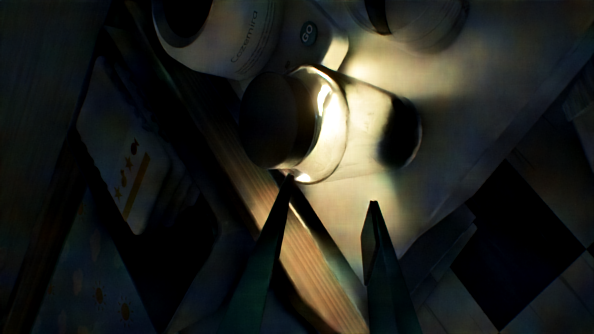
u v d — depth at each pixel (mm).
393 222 406
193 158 450
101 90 520
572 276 1047
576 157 1032
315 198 456
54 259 747
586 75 529
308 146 220
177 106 470
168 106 485
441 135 377
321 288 412
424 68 383
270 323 440
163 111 471
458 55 366
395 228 405
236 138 491
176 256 569
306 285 398
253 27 383
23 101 556
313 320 387
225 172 432
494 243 1147
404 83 394
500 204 1135
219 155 441
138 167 472
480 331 1177
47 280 770
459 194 659
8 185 622
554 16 324
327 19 394
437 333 1246
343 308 416
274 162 212
